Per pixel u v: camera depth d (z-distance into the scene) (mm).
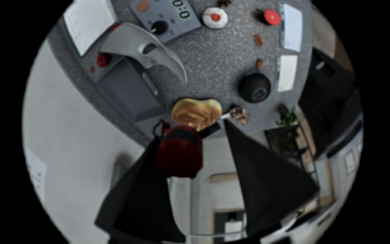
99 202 185
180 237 65
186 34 168
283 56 167
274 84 245
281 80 226
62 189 81
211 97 308
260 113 352
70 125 163
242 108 310
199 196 1160
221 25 135
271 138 1256
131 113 345
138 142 436
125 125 378
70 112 164
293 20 74
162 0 78
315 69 350
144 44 145
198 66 231
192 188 1247
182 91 293
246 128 432
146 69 233
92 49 148
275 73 216
